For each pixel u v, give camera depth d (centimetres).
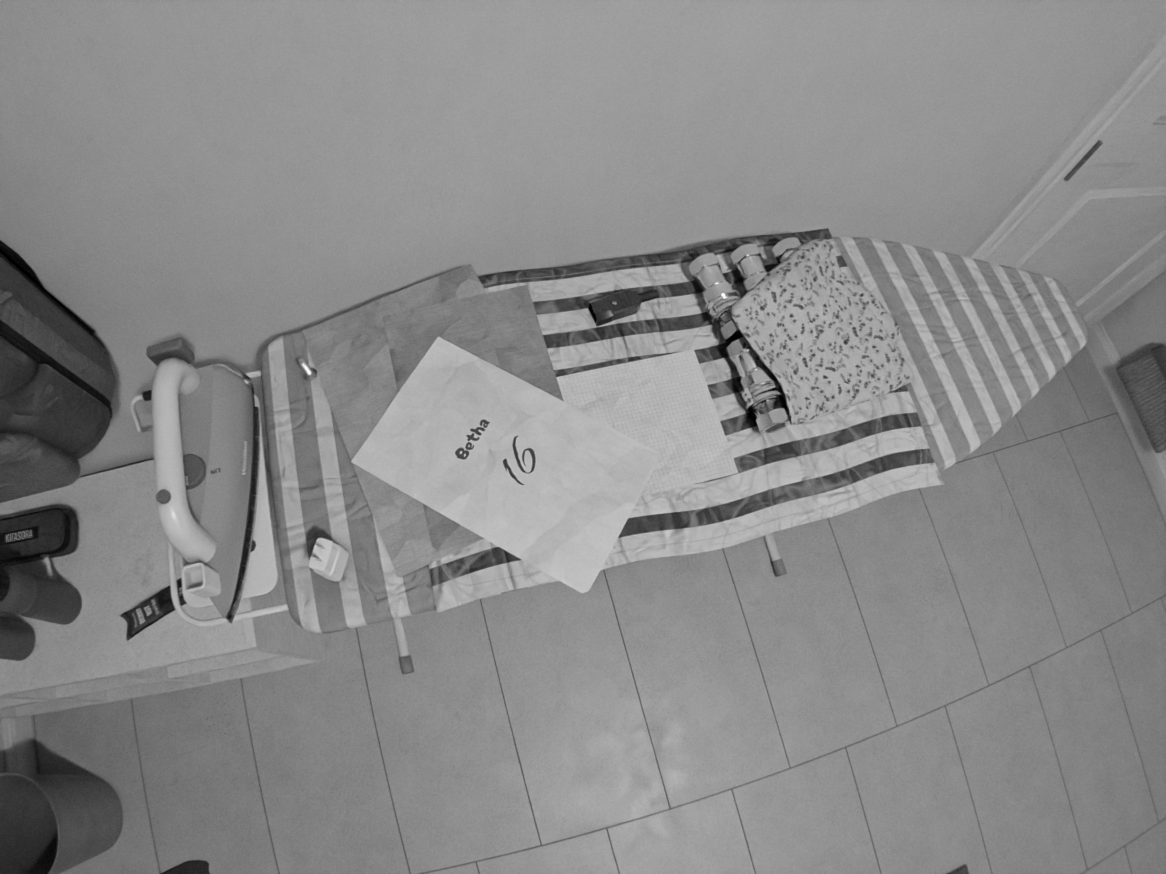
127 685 117.4
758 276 82.0
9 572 86.7
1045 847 140.8
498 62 60.7
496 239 87.4
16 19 39.8
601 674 152.2
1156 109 87.1
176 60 49.3
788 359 79.2
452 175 74.0
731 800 143.6
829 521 168.6
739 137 79.4
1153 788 146.4
